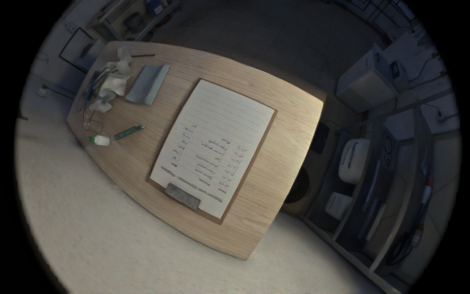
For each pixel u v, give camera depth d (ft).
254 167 1.053
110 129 1.096
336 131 3.836
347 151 3.110
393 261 0.755
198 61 1.139
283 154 1.059
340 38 4.395
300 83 4.130
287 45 4.285
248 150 1.050
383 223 1.750
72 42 1.479
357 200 2.014
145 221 0.892
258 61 4.209
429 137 0.921
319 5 4.703
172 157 1.050
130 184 1.047
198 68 1.131
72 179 0.598
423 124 0.898
